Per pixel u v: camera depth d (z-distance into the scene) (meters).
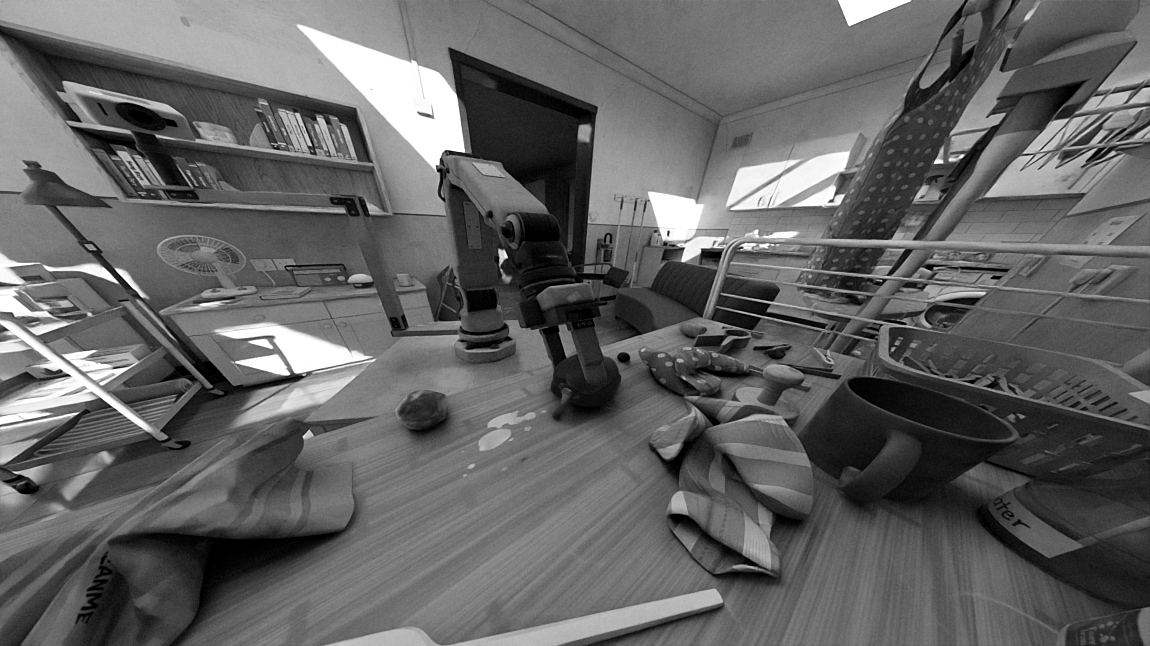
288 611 0.134
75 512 0.177
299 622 0.130
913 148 0.440
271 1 1.126
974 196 0.353
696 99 2.619
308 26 1.206
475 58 1.576
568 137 3.745
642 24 1.703
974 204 1.972
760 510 0.176
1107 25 0.262
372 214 1.498
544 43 1.751
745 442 0.189
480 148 4.344
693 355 0.323
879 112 2.184
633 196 2.836
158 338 1.098
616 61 2.051
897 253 2.319
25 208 1.030
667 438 0.216
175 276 1.316
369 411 0.491
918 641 0.129
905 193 0.481
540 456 0.230
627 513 0.185
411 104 1.520
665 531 0.174
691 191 3.369
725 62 2.053
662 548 0.165
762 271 2.706
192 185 1.128
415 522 0.176
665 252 3.611
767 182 2.664
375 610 0.135
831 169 2.296
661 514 0.185
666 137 2.723
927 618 0.137
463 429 0.259
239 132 1.224
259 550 0.158
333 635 0.126
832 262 0.542
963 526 0.182
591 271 2.993
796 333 2.391
